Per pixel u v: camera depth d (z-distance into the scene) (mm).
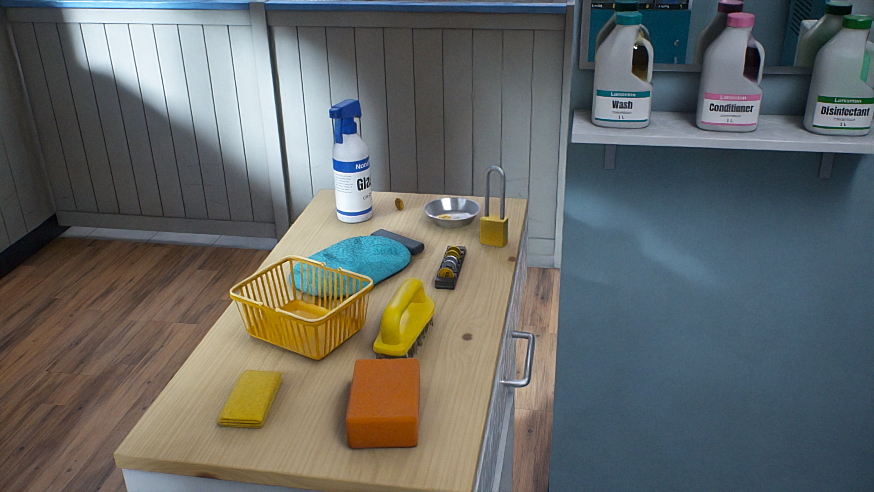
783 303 1690
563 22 2871
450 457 967
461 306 1278
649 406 1860
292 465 961
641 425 1887
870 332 1684
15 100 3344
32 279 3302
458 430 1011
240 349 1183
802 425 1811
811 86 1418
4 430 2449
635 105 1448
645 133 1445
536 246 3275
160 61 3217
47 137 3463
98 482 2240
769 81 1500
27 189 3440
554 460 1977
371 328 1226
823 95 1389
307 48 3087
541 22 2885
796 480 1878
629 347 1801
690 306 1730
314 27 3046
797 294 1676
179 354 2793
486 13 2905
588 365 1840
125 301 3126
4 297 3175
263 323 1232
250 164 3348
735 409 1823
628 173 1625
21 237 3421
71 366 2743
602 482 1980
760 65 1408
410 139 3176
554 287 3150
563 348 1832
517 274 1428
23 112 3396
